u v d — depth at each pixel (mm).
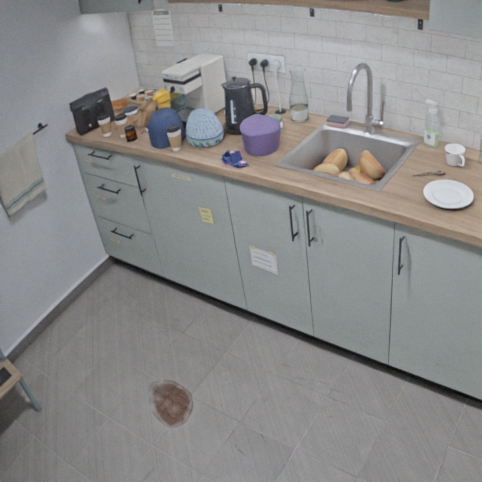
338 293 2293
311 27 2204
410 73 2149
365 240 2040
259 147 2145
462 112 2156
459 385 2301
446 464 2185
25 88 2142
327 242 2138
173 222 2526
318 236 2140
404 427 2319
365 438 2279
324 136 2369
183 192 2354
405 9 1763
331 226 2075
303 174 2065
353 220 2006
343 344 2492
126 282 3005
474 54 1974
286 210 2131
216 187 2234
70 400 2383
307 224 2072
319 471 2163
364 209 1924
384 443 2261
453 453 2223
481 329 2046
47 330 2719
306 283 2348
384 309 2225
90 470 2117
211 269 2614
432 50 2041
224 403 2402
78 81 2444
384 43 2112
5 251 2333
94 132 2457
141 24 2580
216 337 2696
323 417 2356
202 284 2733
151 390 2445
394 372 2539
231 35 2401
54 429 2256
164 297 2910
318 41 2235
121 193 2587
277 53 2363
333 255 2167
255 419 2343
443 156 2174
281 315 2576
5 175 2148
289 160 2168
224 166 2126
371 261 2093
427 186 1968
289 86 2452
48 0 2062
